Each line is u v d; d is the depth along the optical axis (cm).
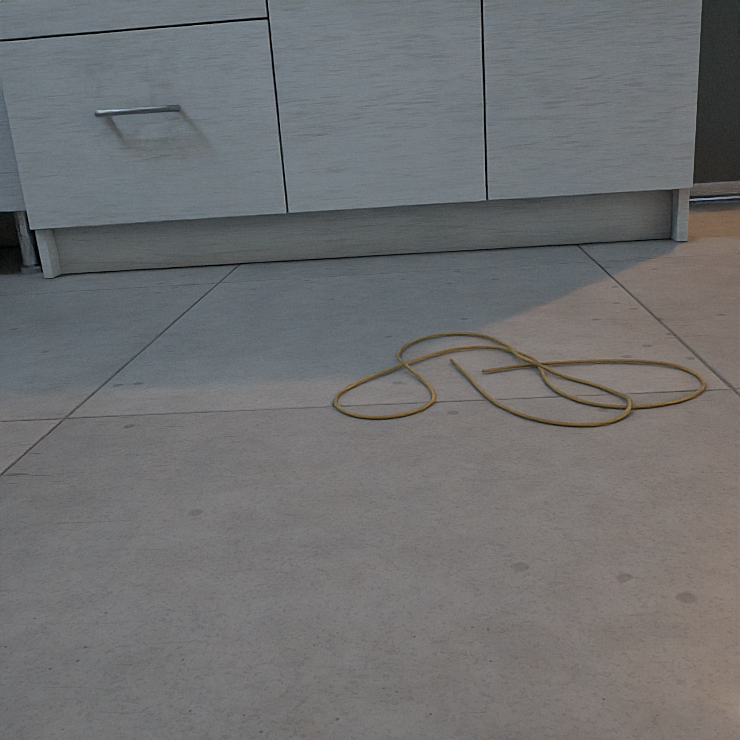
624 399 70.4
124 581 48.0
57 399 81.4
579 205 141.6
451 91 131.7
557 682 37.2
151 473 62.5
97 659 41.1
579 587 44.2
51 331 109.1
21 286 142.6
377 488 57.4
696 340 85.2
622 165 133.7
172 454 65.8
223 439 68.1
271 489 58.4
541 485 56.0
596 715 35.0
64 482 62.0
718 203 180.2
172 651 41.3
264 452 64.9
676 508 51.7
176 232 147.4
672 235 141.2
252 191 138.7
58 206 141.5
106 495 59.3
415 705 36.4
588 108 131.2
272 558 49.3
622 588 43.8
